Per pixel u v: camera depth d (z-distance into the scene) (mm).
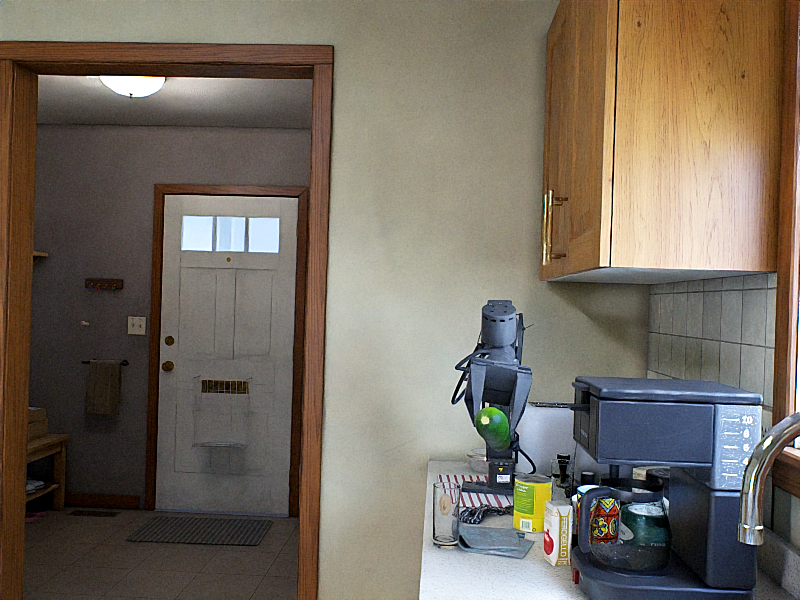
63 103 4160
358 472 2148
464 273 2131
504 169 2125
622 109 1319
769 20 1305
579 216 1536
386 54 2142
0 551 2204
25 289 2287
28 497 4243
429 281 2136
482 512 1545
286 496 4605
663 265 1316
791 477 1219
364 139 2146
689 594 1093
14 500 2263
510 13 2123
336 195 2150
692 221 1313
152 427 4634
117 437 4660
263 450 4617
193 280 4639
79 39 2190
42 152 4682
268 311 4614
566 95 1742
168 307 4642
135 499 4642
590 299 2112
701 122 1312
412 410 2140
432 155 2135
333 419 2152
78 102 4128
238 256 4618
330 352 2152
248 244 4634
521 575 1239
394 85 2141
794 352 1235
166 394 4644
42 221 4683
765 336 1350
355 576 2149
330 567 2153
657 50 1315
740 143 1308
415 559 2140
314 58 2138
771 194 1305
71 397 4675
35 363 4687
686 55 1313
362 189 2146
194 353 4646
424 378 2138
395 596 2143
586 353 2113
